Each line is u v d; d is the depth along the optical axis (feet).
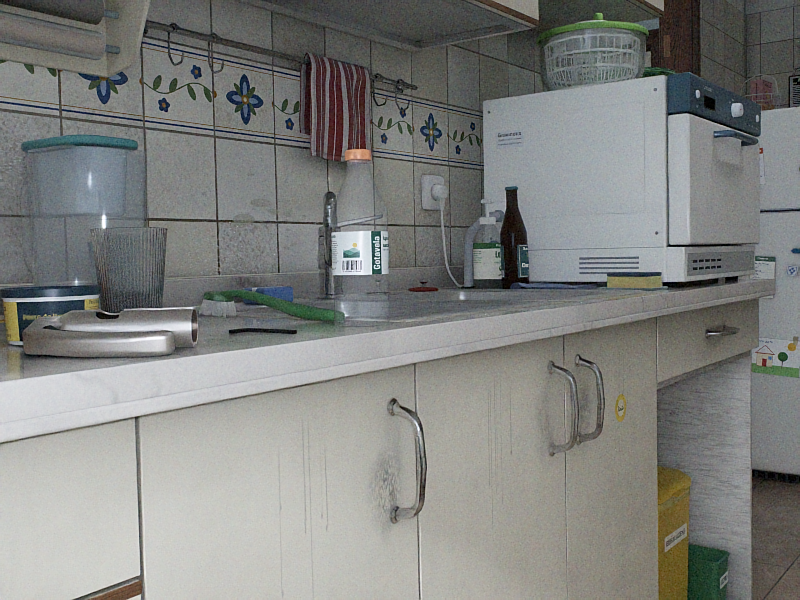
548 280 6.628
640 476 5.384
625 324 5.175
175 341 2.628
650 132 6.098
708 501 7.797
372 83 6.268
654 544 5.583
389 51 6.424
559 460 4.498
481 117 7.462
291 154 5.611
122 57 4.379
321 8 5.564
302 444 2.957
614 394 5.054
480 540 3.883
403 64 6.562
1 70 4.064
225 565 2.686
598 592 4.899
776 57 13.514
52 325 2.573
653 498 5.563
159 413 2.482
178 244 4.893
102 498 2.336
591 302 4.547
